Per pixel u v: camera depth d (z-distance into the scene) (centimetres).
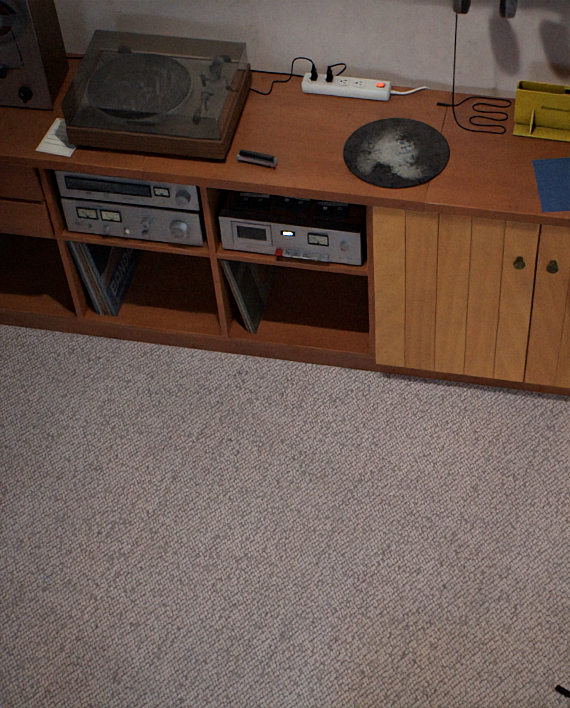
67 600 397.3
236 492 419.3
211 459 426.9
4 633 391.0
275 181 385.1
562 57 398.1
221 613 394.0
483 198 380.0
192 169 388.5
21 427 435.4
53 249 468.1
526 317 409.6
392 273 404.9
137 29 416.5
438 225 387.4
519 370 428.6
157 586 399.7
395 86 409.2
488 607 394.1
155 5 408.5
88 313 450.3
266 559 404.7
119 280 449.3
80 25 419.1
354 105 404.2
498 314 411.2
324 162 389.6
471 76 408.8
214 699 377.9
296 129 398.2
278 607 395.0
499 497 416.9
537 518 412.2
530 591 397.1
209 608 395.1
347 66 413.7
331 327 445.3
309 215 404.2
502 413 436.3
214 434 432.7
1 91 400.6
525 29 392.9
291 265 412.6
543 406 437.7
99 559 405.5
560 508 414.2
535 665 382.8
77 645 388.4
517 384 439.9
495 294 404.3
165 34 416.2
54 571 403.2
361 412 437.2
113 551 407.1
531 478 421.0
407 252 397.2
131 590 399.0
